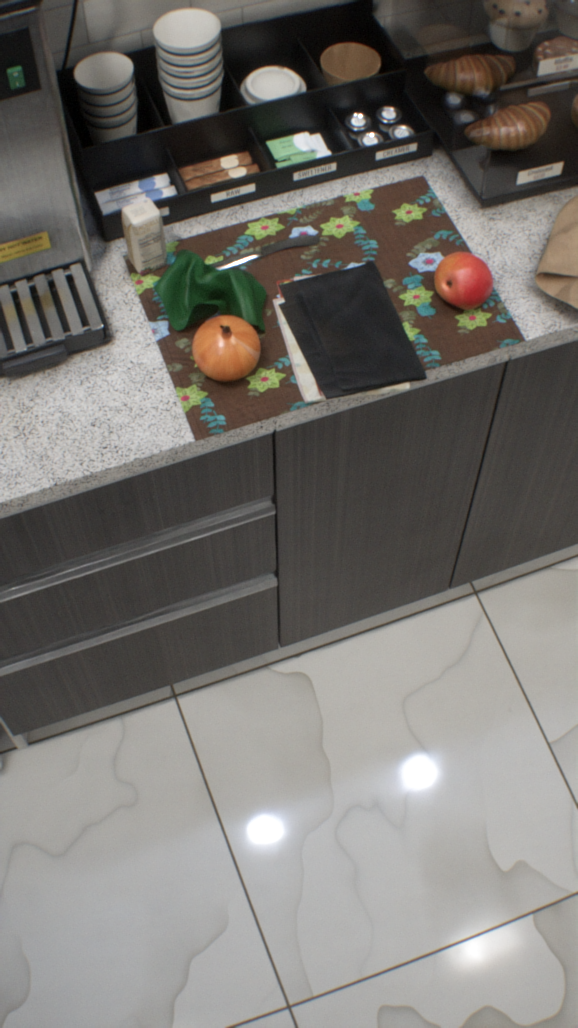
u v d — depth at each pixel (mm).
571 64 1365
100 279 1510
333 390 1403
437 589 2120
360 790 2082
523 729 2132
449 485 1784
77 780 2099
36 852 2031
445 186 1586
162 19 1492
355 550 1859
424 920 1962
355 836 2040
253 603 1892
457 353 1439
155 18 1536
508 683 2178
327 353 1431
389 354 1429
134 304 1488
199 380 1425
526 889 1983
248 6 1572
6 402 1416
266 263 1517
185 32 1527
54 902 1986
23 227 1383
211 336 1367
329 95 1584
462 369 1457
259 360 1438
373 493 1719
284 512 1672
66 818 2063
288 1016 1884
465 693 2171
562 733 2126
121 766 2111
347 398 1421
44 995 1903
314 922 1965
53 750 2127
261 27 1592
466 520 1923
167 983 1914
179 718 2156
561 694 2164
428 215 1557
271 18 1584
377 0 1637
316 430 1517
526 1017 1870
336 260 1518
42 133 1270
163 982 1915
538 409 1680
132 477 1457
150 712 2163
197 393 1415
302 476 1604
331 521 1746
